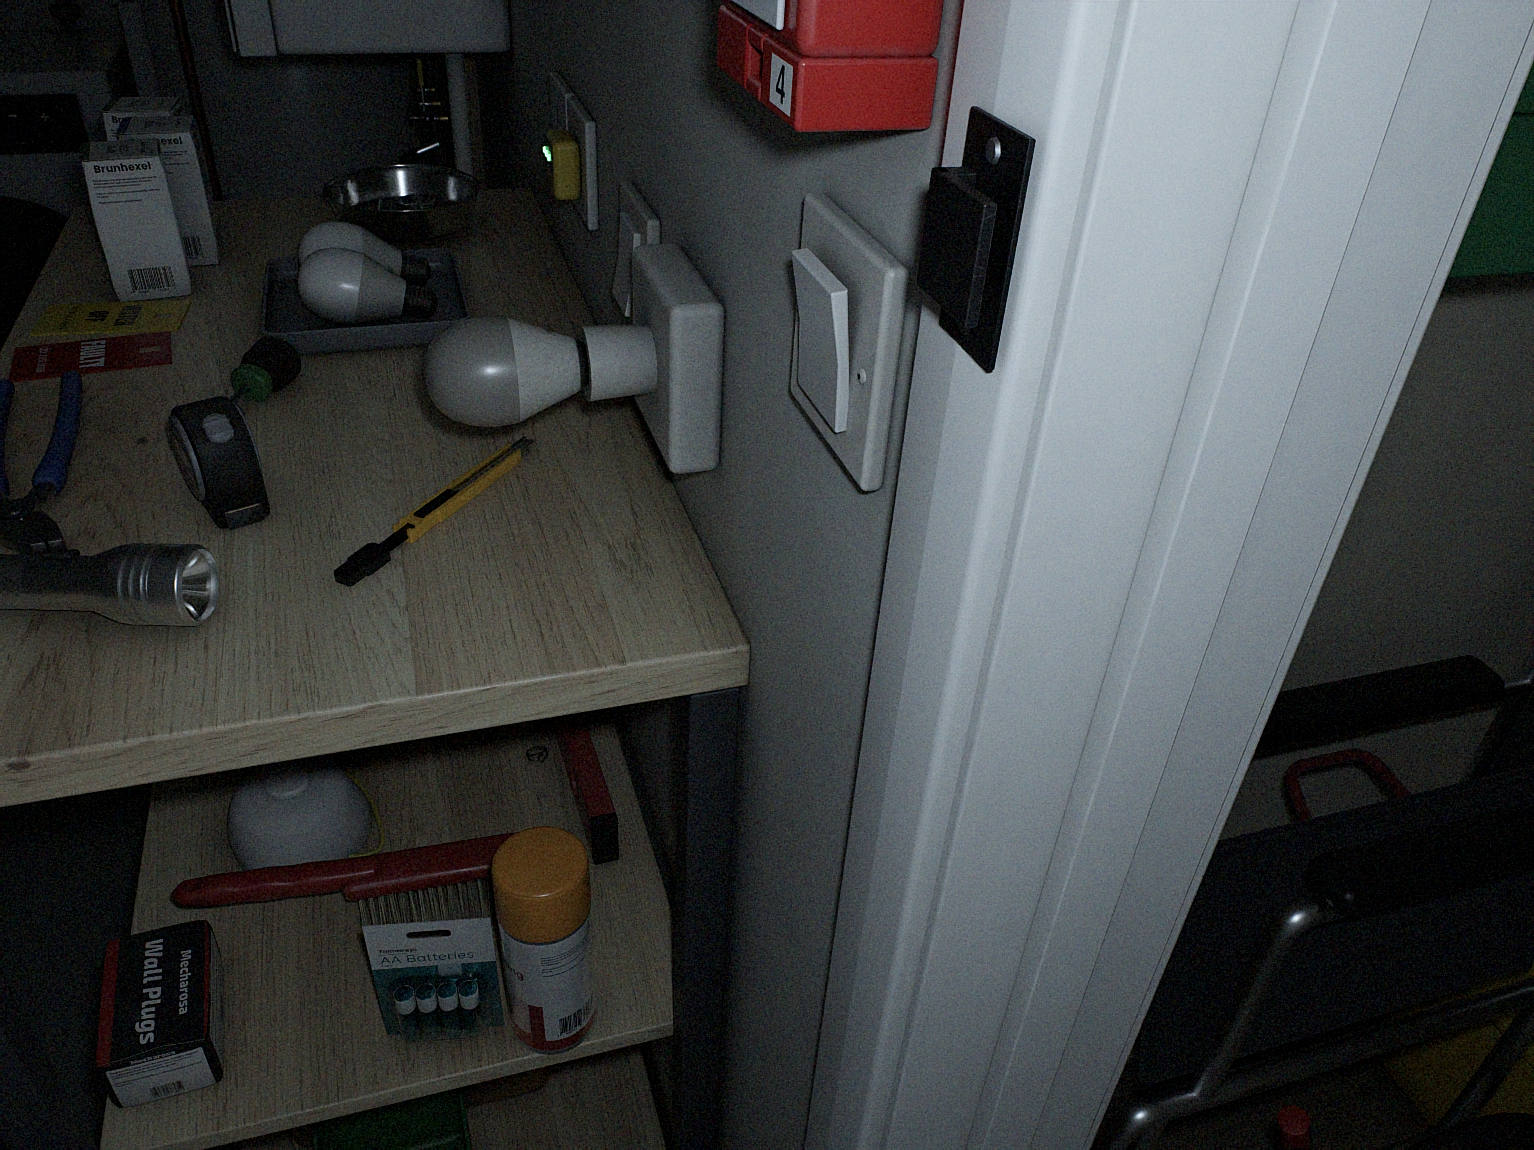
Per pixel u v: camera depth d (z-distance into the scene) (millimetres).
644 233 720
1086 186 281
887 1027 482
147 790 1716
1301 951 903
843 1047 526
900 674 401
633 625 648
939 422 345
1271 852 861
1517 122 500
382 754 1086
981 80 295
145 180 925
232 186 2339
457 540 707
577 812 1041
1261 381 314
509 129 1412
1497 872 796
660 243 720
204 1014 799
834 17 325
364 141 2357
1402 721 958
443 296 1006
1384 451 903
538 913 754
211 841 989
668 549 712
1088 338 303
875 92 341
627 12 724
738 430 608
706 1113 905
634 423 843
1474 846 798
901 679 400
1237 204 293
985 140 293
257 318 957
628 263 754
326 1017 859
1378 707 919
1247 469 332
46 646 605
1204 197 289
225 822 1007
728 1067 869
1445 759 1206
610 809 976
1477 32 286
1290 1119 895
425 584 668
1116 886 439
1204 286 305
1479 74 293
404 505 736
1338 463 360
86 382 848
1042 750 397
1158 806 439
